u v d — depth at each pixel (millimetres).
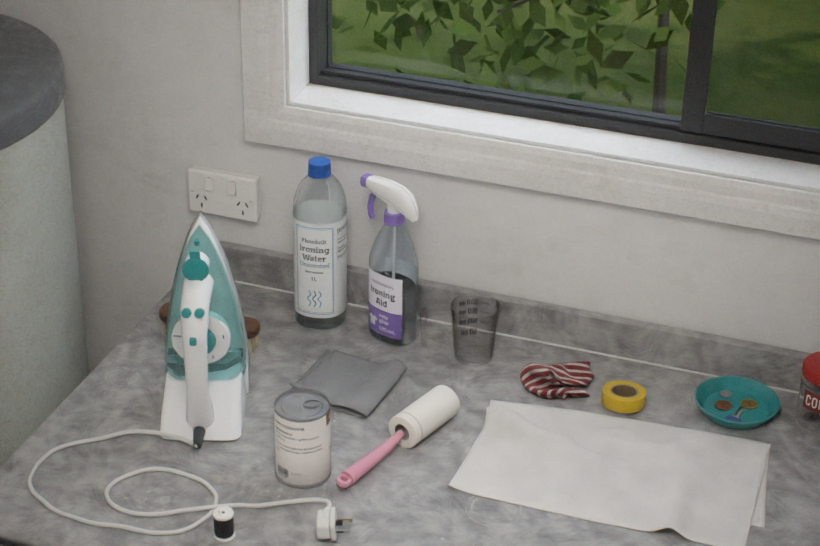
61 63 2329
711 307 2382
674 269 2374
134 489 2149
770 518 2117
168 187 2611
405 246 2512
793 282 2319
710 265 2351
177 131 2556
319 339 2478
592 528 2095
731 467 2210
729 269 2344
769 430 2290
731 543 2071
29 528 2073
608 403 2317
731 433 2282
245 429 2272
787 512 2129
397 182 2464
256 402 2330
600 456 2208
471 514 2116
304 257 2442
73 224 2439
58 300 2386
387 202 2374
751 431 2287
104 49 2531
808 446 2258
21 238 2265
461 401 2341
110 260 2720
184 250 2232
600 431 2273
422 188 2454
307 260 2443
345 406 2305
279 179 2533
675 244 2355
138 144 2592
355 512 2116
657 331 2405
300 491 2152
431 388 2369
